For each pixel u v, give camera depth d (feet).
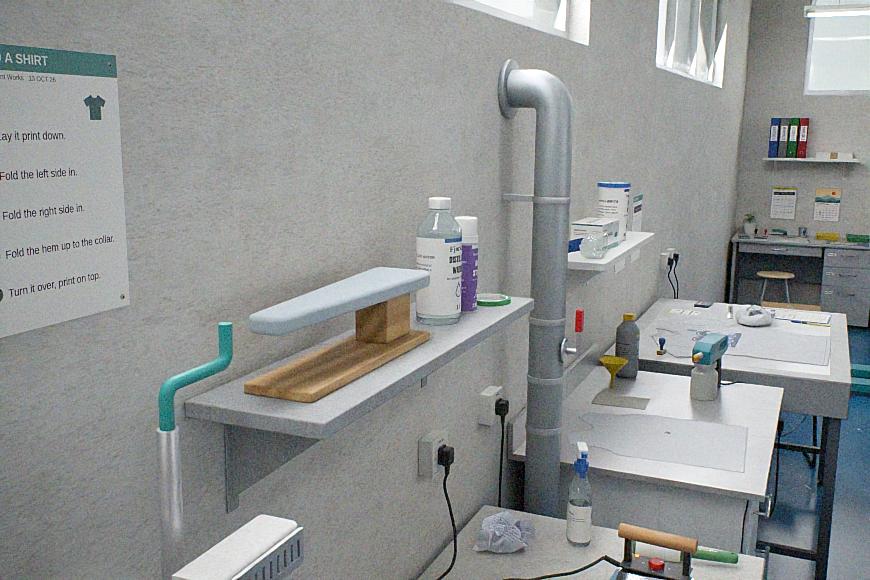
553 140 7.418
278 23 4.453
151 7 3.629
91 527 3.566
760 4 27.527
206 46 3.961
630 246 9.611
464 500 7.534
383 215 5.692
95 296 3.462
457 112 6.678
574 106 9.699
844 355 11.950
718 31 21.999
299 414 3.847
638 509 8.199
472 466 7.648
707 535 7.987
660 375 11.123
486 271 7.560
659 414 9.644
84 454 3.496
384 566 6.160
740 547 7.890
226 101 4.122
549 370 7.782
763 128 28.067
